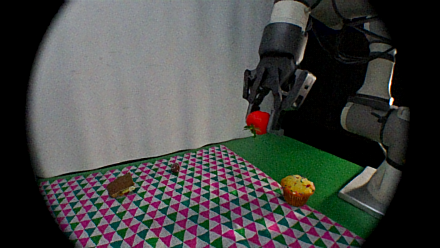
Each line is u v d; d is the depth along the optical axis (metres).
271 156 0.560
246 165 0.503
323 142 2.629
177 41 0.502
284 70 0.256
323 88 3.187
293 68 0.245
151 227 0.284
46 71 0.354
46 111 0.373
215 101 0.619
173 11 0.473
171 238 0.269
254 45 0.633
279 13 0.251
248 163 0.515
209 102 0.613
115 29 0.417
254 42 0.630
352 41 2.570
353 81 2.671
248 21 0.598
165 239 0.266
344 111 0.417
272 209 0.334
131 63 0.458
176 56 0.512
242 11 0.581
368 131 0.357
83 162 0.445
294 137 2.845
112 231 0.270
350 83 2.721
